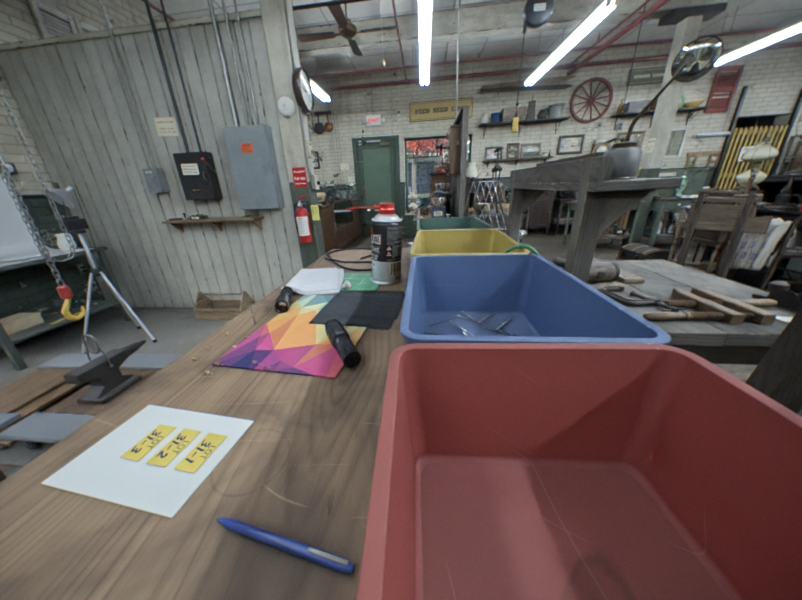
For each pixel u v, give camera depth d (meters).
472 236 0.956
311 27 4.077
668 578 0.209
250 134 2.236
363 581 0.113
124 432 0.369
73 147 2.547
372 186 6.601
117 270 2.975
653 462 0.268
